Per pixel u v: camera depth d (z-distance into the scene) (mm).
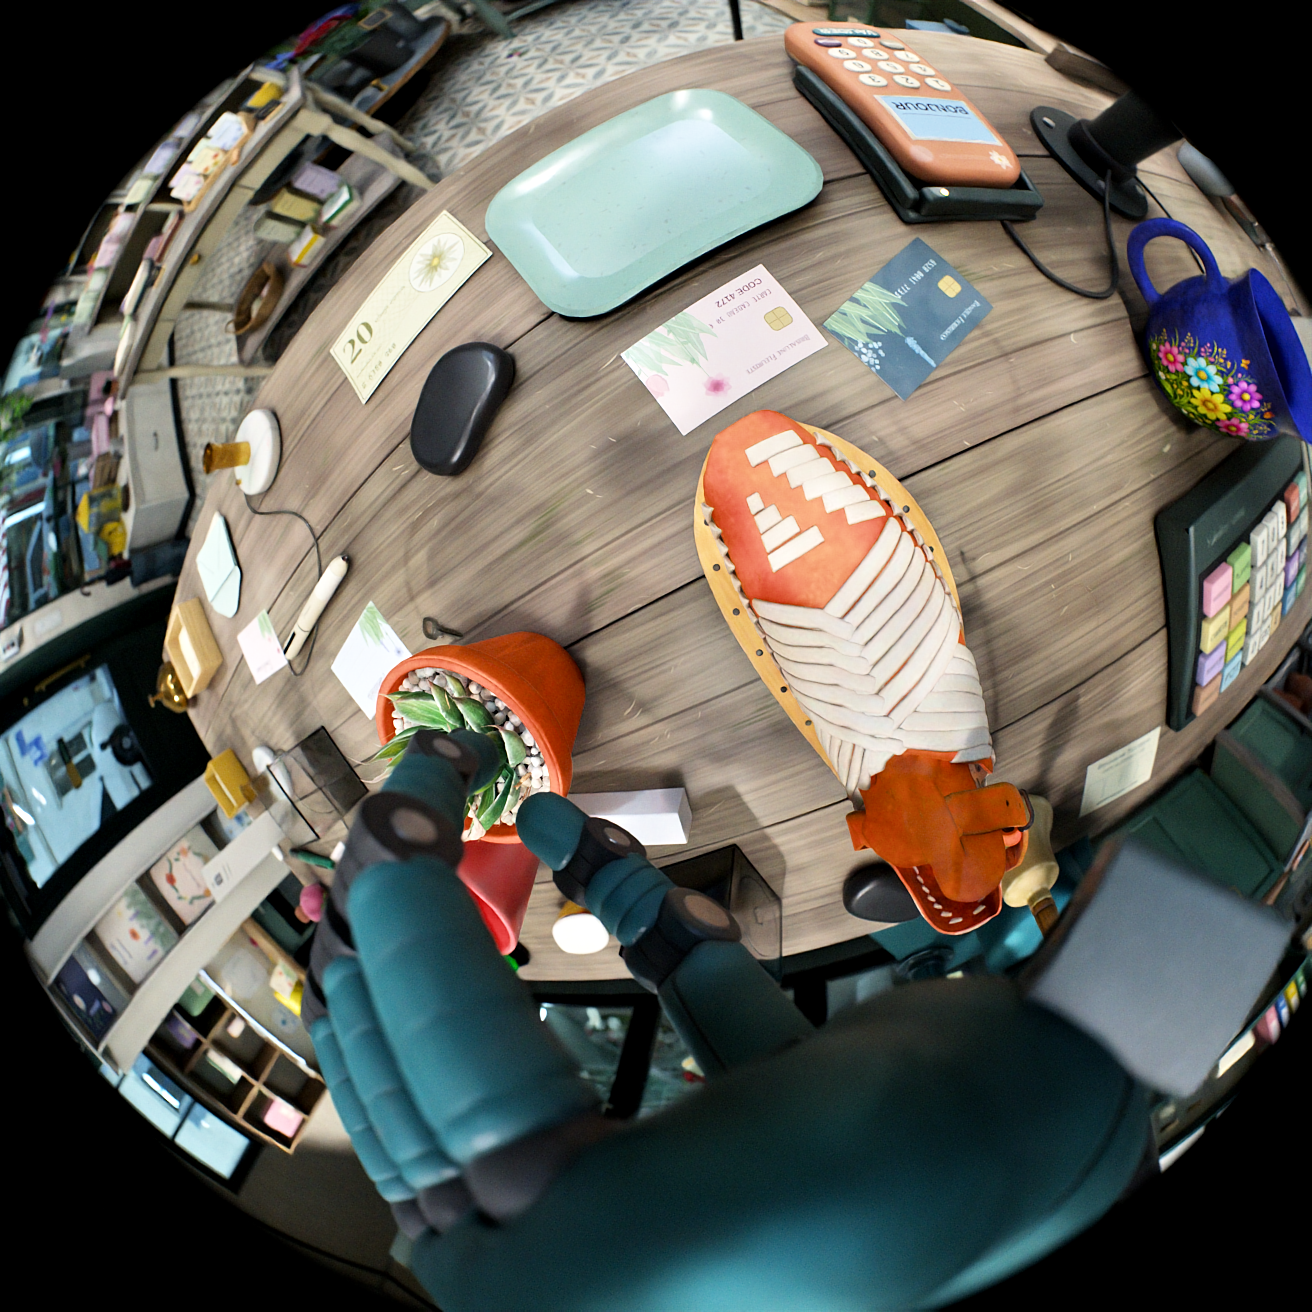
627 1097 947
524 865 257
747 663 240
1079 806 236
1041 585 195
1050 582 193
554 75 569
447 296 187
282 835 427
